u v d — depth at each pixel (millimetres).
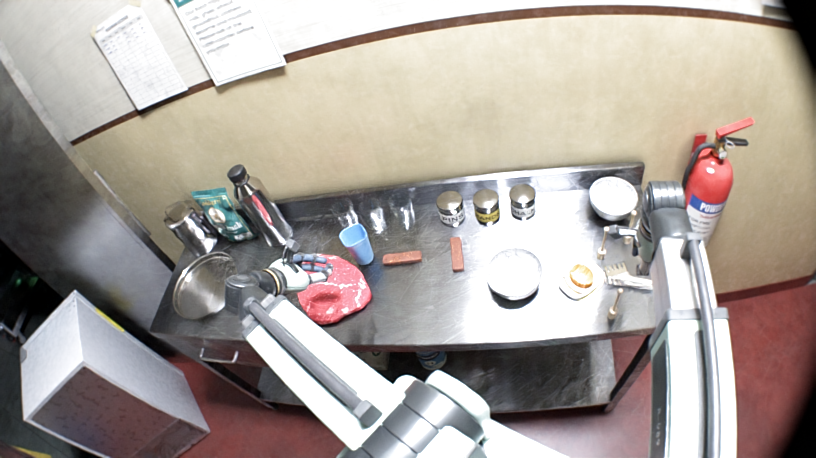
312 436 1653
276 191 1246
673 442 280
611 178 953
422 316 945
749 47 597
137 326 1792
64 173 1011
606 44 728
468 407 388
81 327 1304
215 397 1909
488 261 909
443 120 969
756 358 1167
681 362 328
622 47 722
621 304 800
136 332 1852
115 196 1210
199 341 1121
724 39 613
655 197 496
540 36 754
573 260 913
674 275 402
